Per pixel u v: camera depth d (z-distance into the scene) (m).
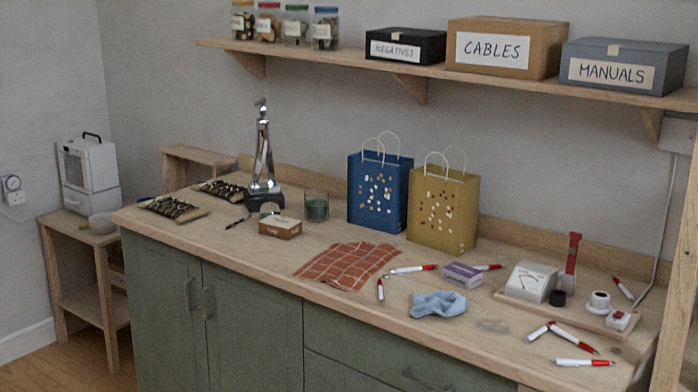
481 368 1.550
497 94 1.984
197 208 2.271
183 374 2.301
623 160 1.816
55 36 2.911
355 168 2.140
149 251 2.232
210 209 2.264
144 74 2.950
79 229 2.863
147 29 2.860
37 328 3.121
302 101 2.444
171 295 2.222
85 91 3.075
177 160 2.889
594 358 1.501
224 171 2.697
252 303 1.981
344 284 1.799
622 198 1.844
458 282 1.806
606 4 1.739
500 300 1.732
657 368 1.414
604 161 1.847
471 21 1.769
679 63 1.588
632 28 1.717
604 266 1.903
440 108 2.111
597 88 1.624
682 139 1.686
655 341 1.602
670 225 1.786
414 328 1.612
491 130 2.025
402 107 2.194
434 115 2.130
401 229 2.148
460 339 1.568
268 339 1.980
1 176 2.820
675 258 1.334
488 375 1.544
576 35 1.805
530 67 1.704
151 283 2.275
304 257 1.968
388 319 1.652
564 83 1.672
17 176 2.844
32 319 3.108
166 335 2.302
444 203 1.964
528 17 1.870
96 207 2.949
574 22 1.799
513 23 1.733
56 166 3.041
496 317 1.662
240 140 2.693
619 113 1.790
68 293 3.227
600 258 1.904
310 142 2.472
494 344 1.550
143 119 3.038
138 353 2.449
